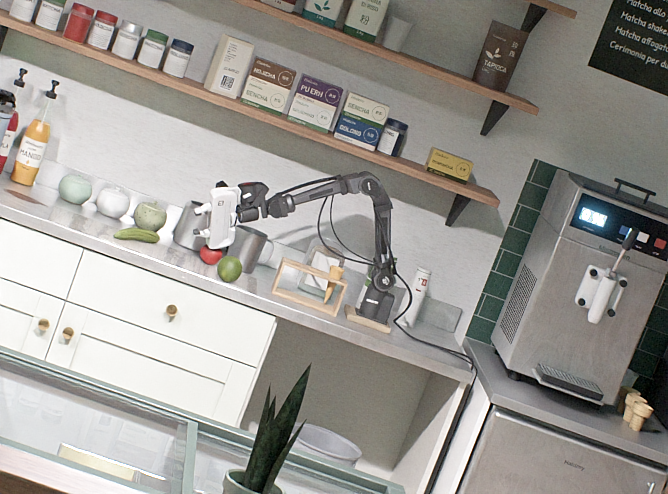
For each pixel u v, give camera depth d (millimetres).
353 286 5614
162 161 5523
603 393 5299
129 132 5501
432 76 5276
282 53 5480
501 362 5492
